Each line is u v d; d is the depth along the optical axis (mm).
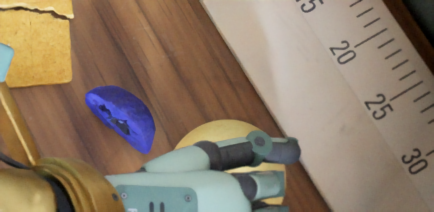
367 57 845
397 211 797
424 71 839
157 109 849
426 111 826
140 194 515
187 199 521
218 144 561
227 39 857
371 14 859
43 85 860
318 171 812
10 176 470
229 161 559
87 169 495
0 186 465
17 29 874
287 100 835
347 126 825
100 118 841
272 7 865
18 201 467
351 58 845
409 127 822
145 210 513
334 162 814
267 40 855
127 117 802
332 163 814
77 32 877
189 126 842
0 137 845
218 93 852
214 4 868
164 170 533
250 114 844
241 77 856
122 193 513
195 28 874
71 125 847
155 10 881
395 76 838
